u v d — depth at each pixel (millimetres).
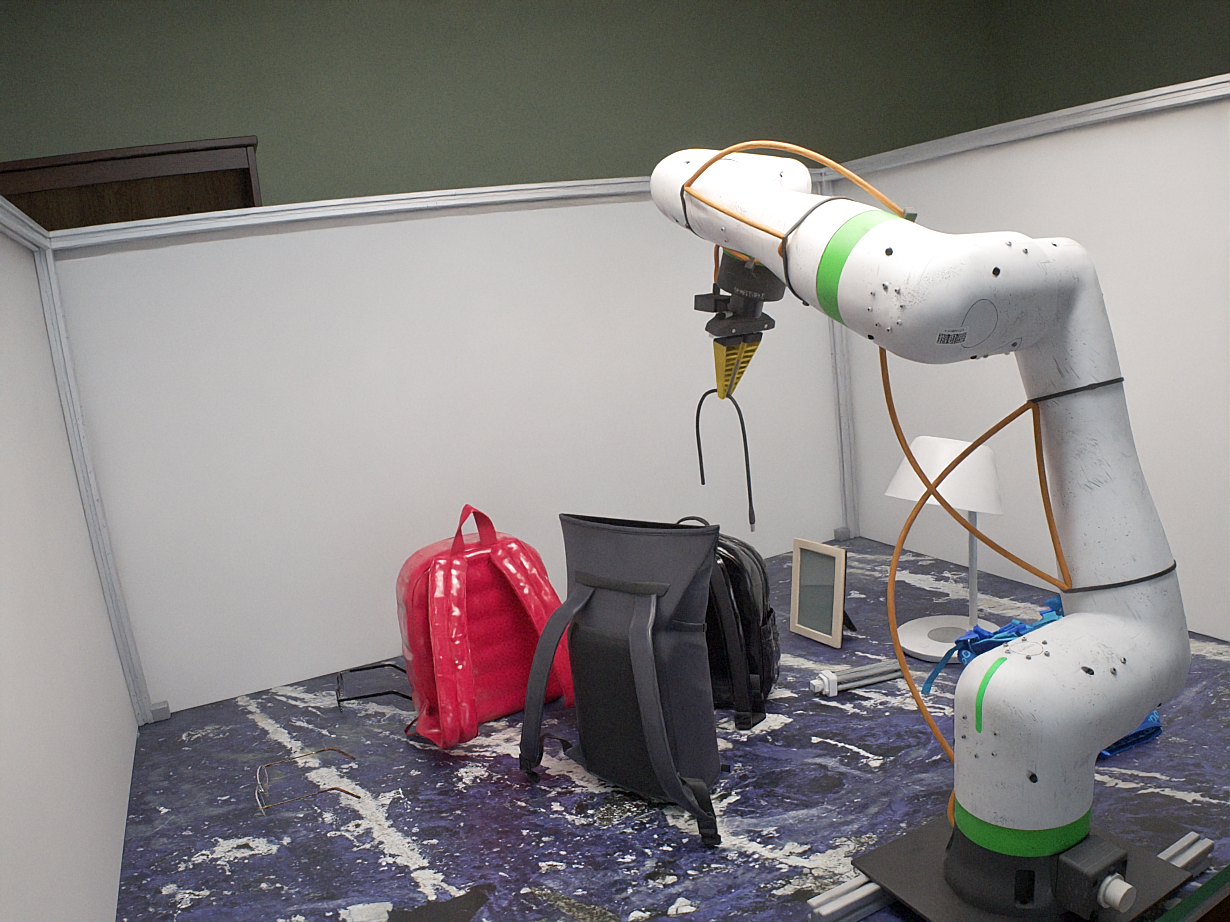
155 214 2148
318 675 1723
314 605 1703
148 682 1590
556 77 2545
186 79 2156
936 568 1903
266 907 1012
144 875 1092
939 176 1745
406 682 1651
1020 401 1673
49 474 1239
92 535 1494
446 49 2409
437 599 1336
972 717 805
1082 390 868
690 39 2696
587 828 1119
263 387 1614
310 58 2271
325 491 1685
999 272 802
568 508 1899
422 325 1722
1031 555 1715
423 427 1748
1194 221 1277
